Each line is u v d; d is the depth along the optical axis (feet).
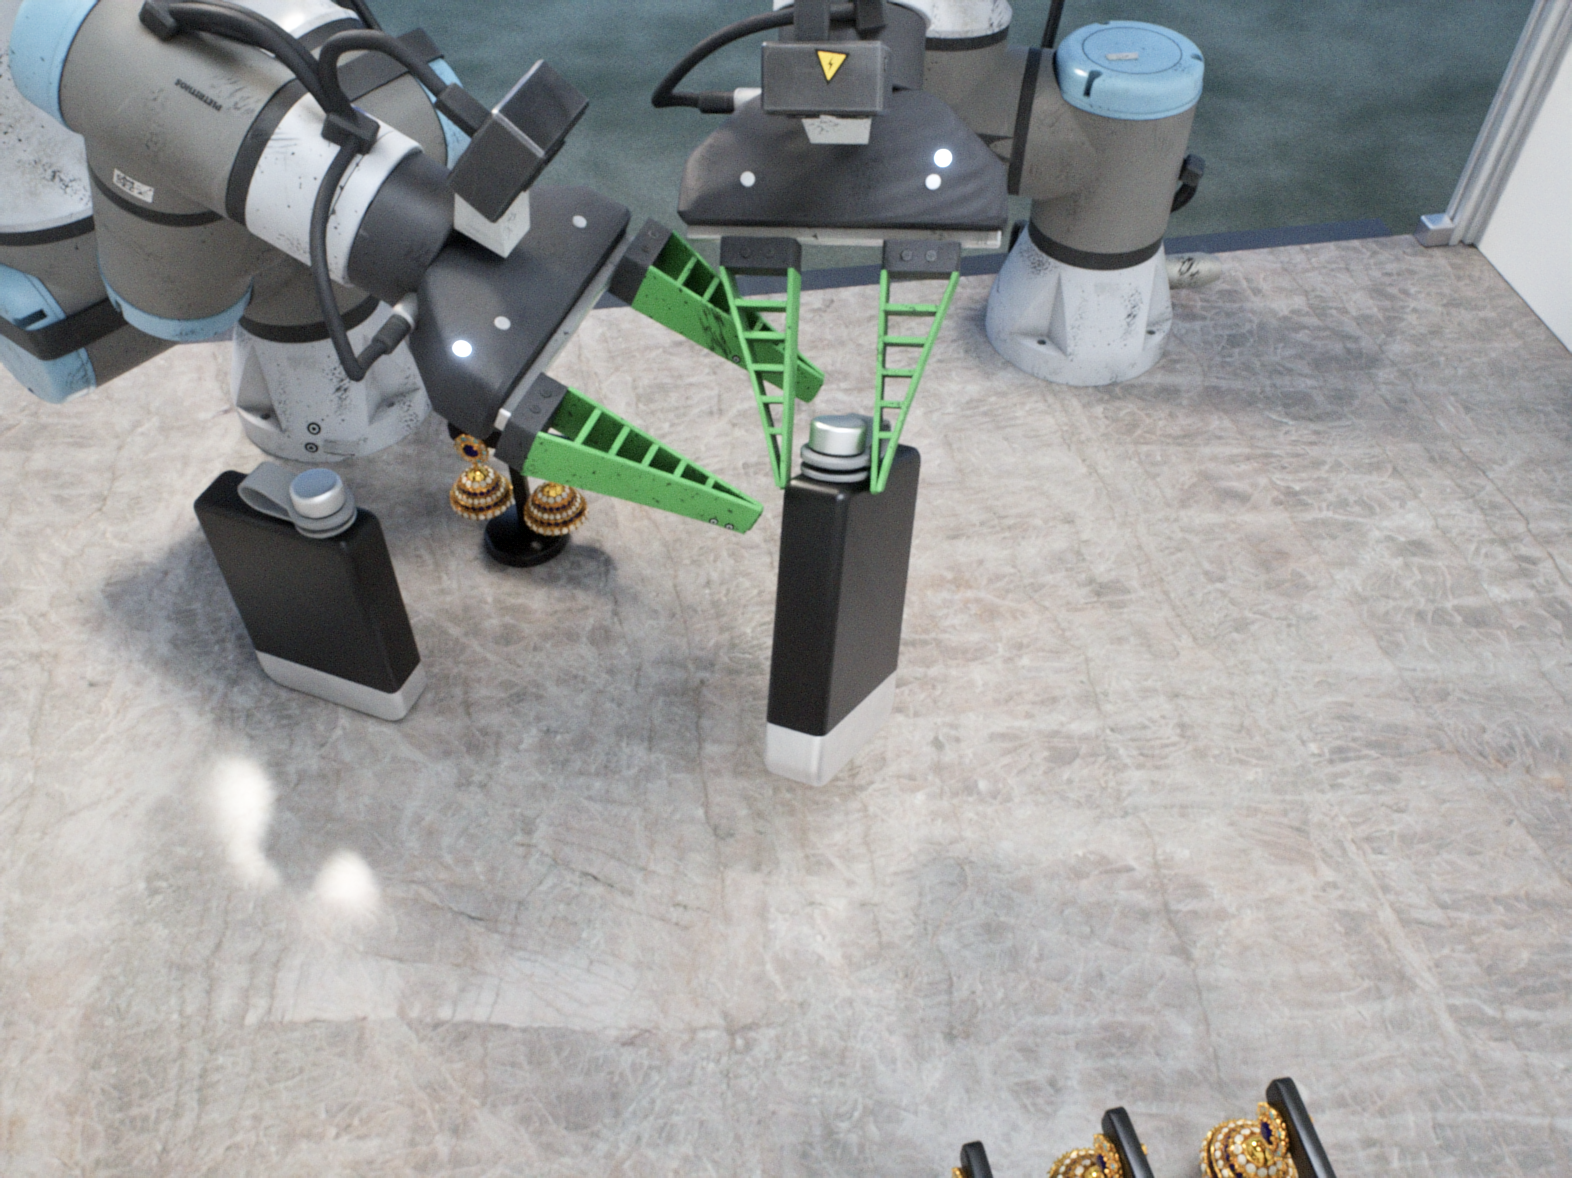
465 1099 1.985
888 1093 1.994
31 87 1.685
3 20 2.071
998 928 2.173
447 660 2.538
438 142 2.157
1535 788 2.362
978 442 2.959
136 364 2.476
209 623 2.596
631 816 2.310
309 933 2.162
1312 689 2.504
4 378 3.081
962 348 3.181
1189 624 2.609
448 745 2.407
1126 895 2.215
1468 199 3.372
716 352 1.955
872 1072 2.014
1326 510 2.821
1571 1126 1.973
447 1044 2.040
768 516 2.801
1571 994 2.108
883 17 1.675
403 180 1.707
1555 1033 2.066
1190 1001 2.093
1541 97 3.182
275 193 1.688
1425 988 2.112
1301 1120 1.694
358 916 2.182
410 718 2.447
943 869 2.245
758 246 1.794
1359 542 2.760
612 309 3.275
